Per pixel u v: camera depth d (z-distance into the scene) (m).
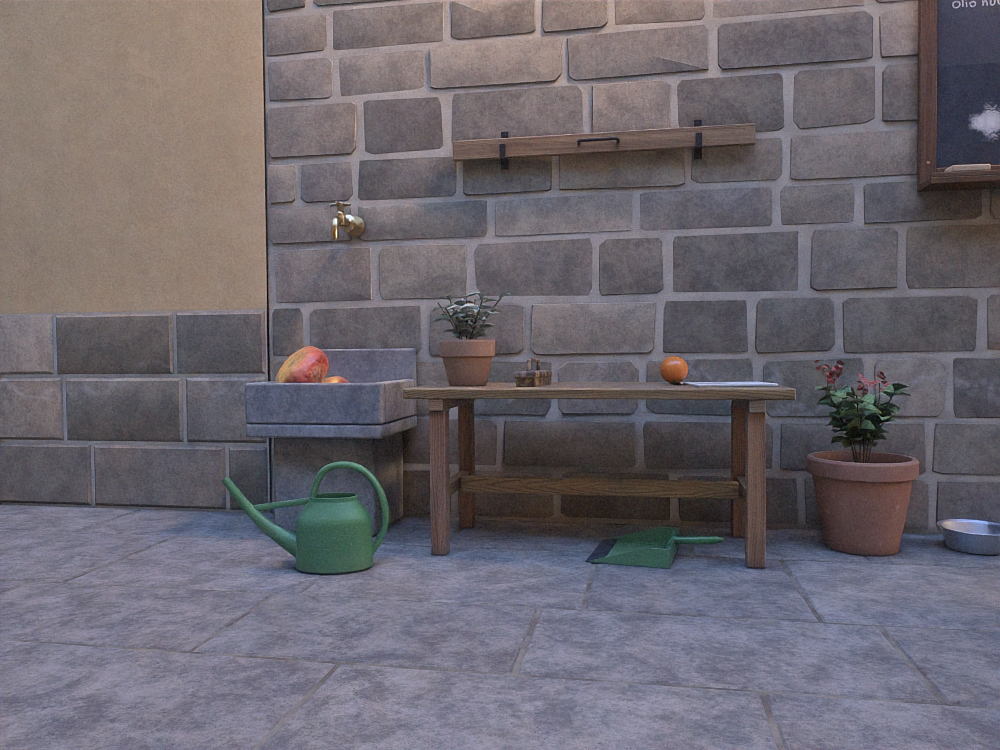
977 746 1.046
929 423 2.254
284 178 2.588
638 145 2.340
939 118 2.202
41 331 2.762
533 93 2.434
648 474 2.402
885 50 2.240
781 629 1.492
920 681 1.254
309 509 1.909
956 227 2.222
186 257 2.661
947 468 2.243
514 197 2.458
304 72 2.569
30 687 1.257
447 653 1.386
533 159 2.435
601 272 2.411
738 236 2.334
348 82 2.544
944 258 2.228
